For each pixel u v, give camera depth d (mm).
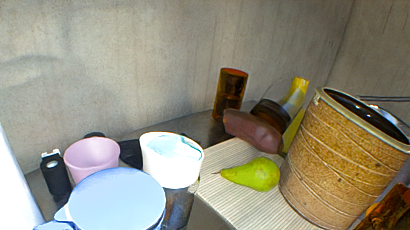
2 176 177
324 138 212
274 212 309
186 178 218
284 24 440
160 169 210
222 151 403
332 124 195
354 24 537
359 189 204
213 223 304
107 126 437
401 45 401
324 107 199
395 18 342
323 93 202
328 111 195
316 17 464
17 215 213
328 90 231
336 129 192
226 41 414
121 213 182
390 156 155
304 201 279
